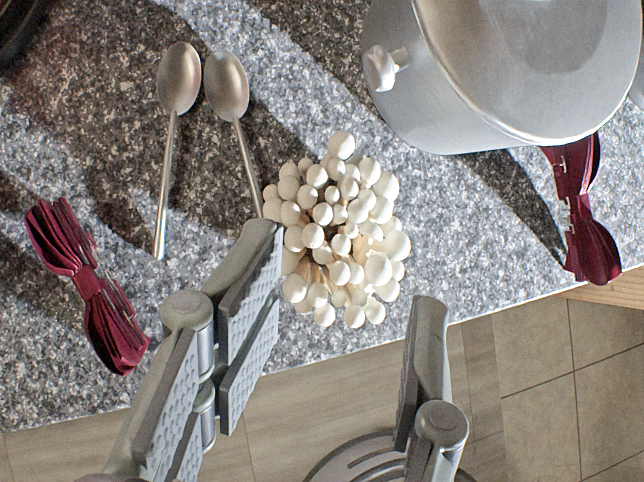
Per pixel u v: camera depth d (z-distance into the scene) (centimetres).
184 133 40.7
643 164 48.8
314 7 42.5
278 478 134.1
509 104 29.0
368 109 43.4
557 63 29.3
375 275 36.5
